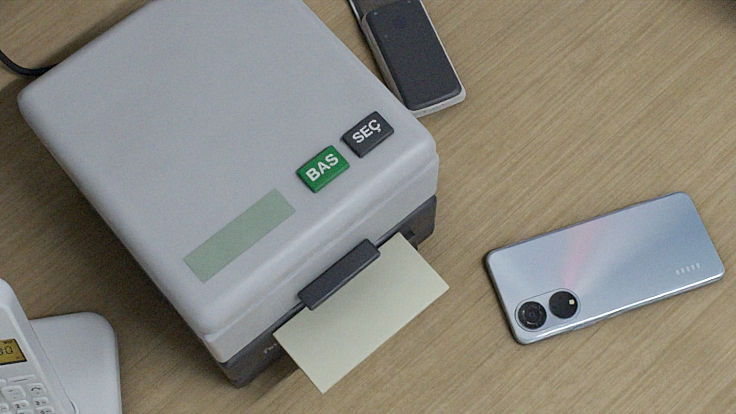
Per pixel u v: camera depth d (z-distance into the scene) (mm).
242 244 620
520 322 759
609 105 835
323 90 658
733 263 784
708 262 776
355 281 705
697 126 827
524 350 762
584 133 826
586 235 785
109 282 787
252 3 683
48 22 873
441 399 750
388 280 705
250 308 634
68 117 654
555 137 825
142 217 628
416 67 830
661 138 824
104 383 730
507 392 751
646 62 849
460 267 787
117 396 734
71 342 742
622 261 777
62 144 649
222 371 760
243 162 641
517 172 815
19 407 679
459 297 778
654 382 752
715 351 759
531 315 761
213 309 608
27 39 867
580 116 832
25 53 862
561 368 757
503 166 817
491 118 833
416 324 771
